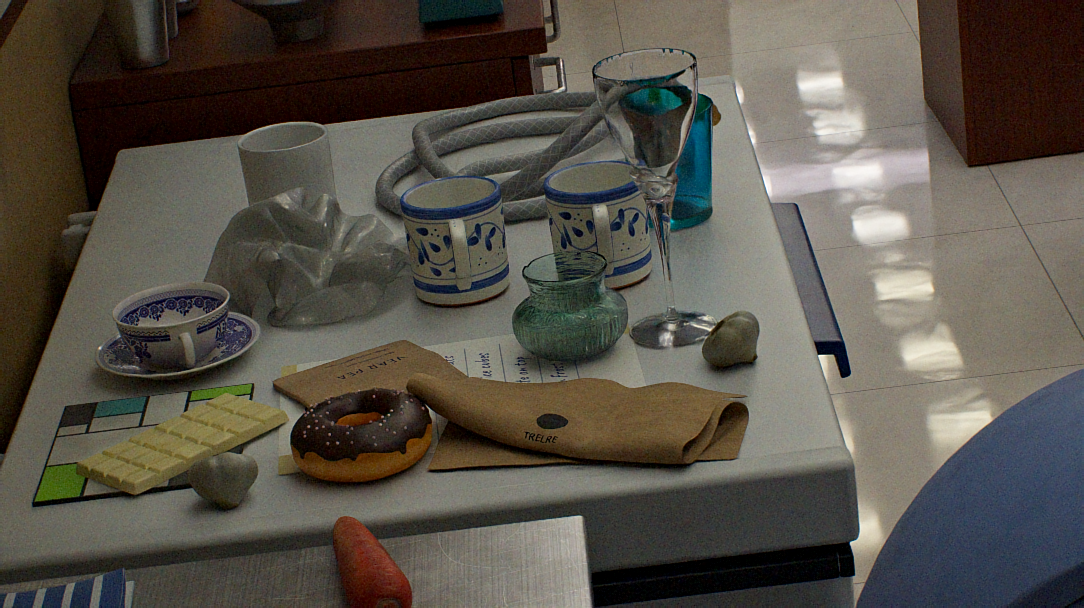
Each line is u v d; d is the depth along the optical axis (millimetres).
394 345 2214
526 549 1836
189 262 2475
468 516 1930
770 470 1926
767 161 5127
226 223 2563
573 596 1765
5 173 2495
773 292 2237
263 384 2186
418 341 2231
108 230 2585
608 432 1977
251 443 2080
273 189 2452
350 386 2135
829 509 1935
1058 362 4115
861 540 3654
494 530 1868
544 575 1797
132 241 2547
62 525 1984
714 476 1927
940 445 3897
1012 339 4216
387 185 2558
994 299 4373
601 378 2111
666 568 1955
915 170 4983
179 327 2190
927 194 4858
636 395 2039
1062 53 4891
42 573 1937
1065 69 4903
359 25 2926
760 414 2017
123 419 2144
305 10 2862
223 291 2247
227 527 1944
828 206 4862
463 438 2028
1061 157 4953
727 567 1954
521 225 2460
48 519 1996
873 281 4506
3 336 2404
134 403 2172
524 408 2014
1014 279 4441
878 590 1502
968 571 1424
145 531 1954
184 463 2037
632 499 1928
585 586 1776
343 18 2960
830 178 4998
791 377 2073
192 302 2274
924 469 3831
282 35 2896
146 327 2189
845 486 1928
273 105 2861
